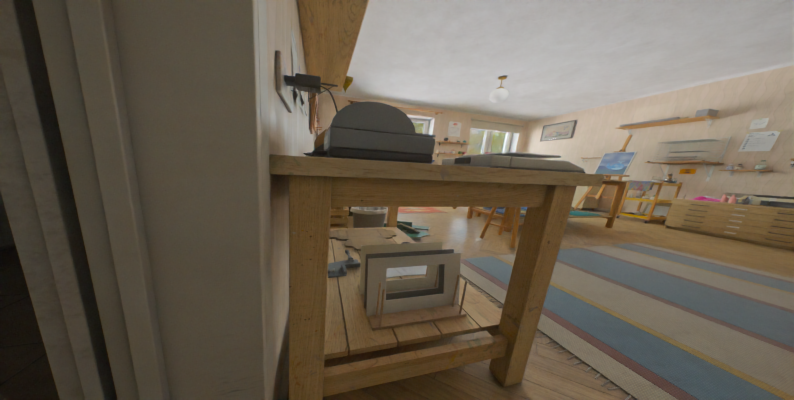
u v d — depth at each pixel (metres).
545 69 2.892
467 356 0.550
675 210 2.726
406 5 1.893
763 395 0.599
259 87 0.233
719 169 2.881
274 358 0.443
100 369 0.265
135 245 0.216
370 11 1.986
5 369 0.572
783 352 0.760
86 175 0.204
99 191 0.209
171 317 0.251
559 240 0.515
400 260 0.630
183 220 0.232
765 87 2.597
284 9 0.441
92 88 0.183
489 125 5.240
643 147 3.564
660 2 1.729
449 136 5.055
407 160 0.384
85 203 0.208
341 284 0.781
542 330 0.810
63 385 0.263
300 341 0.397
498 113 5.060
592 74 2.965
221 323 0.268
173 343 0.258
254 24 0.211
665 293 1.128
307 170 0.314
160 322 0.249
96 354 0.260
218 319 0.266
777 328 0.889
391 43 2.473
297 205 0.341
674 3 1.732
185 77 0.206
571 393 0.583
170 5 0.192
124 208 0.207
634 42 2.241
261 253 0.263
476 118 5.129
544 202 0.497
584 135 4.365
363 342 0.525
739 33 2.034
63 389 0.264
